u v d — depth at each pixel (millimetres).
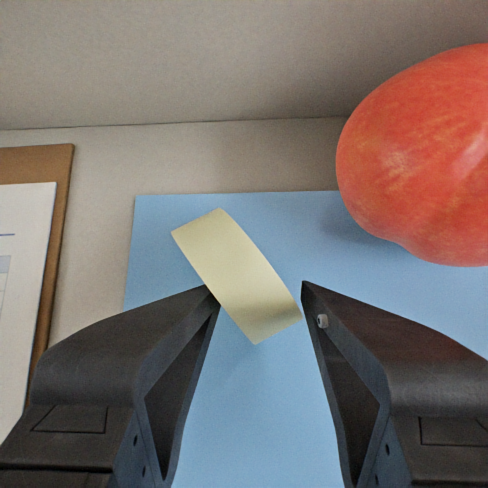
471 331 152
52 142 201
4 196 188
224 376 154
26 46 147
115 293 172
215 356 157
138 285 169
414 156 104
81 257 179
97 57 153
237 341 158
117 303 170
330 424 145
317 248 168
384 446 70
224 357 156
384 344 79
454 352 74
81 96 177
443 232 113
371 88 170
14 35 142
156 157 193
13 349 163
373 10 130
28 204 185
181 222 177
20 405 155
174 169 190
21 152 197
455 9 130
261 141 191
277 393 150
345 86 169
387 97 112
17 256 177
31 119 195
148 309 102
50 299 170
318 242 169
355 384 106
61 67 158
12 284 172
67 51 150
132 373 70
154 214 180
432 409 67
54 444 63
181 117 193
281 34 141
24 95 177
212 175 187
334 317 100
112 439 64
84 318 169
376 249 166
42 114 191
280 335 157
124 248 178
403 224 120
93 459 60
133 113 190
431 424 66
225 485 142
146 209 181
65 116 193
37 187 188
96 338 80
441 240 116
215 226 120
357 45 146
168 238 175
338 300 113
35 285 171
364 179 118
